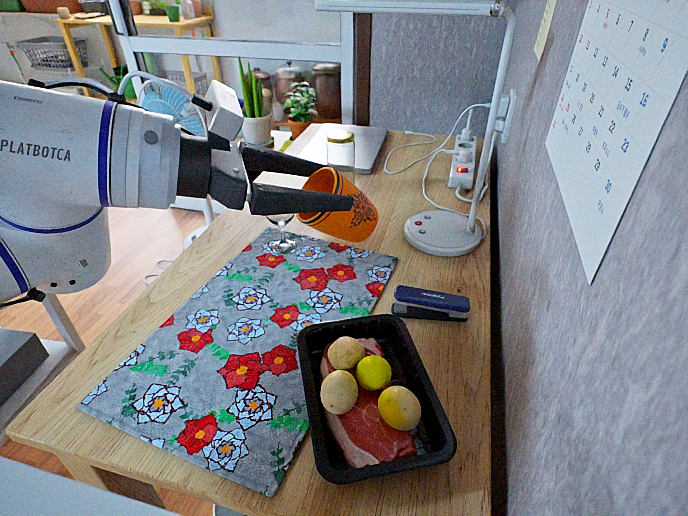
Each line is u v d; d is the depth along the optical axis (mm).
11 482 207
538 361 437
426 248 825
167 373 595
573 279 367
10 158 335
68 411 552
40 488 205
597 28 409
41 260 422
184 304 711
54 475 210
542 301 459
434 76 1636
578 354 326
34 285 437
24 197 364
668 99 244
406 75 1661
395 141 1314
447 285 753
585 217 355
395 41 1601
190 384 579
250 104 1638
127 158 367
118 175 369
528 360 479
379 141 1266
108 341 650
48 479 208
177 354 623
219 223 928
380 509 453
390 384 558
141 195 390
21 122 334
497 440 580
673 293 210
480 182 785
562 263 407
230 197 406
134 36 1910
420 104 1712
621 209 285
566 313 371
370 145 1241
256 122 1637
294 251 832
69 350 1299
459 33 1529
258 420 535
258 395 565
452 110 1692
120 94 394
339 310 697
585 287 334
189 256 829
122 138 364
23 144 335
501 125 1042
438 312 689
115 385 580
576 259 367
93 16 3184
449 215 914
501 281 769
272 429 525
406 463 451
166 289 749
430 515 448
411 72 1650
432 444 507
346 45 1686
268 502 460
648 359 224
